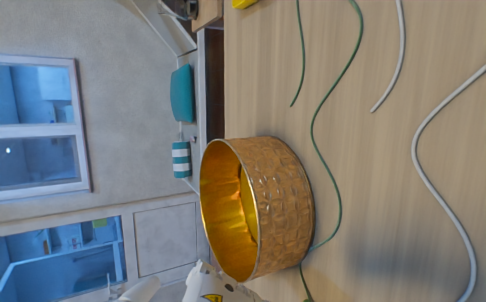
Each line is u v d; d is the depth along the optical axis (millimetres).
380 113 239
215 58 2417
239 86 469
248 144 347
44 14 1945
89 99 2183
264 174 311
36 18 1928
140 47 2282
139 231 2662
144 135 2442
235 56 472
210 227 458
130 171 2448
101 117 2250
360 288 278
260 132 422
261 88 408
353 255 282
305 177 332
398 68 219
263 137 384
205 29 2507
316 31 298
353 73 260
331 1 275
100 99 2220
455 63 186
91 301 2566
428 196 210
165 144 2548
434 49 197
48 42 1987
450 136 193
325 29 286
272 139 375
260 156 329
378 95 239
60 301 2435
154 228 2729
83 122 2196
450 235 199
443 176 200
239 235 467
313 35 302
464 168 187
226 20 489
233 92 492
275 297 431
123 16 2178
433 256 211
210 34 2465
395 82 225
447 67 191
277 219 302
